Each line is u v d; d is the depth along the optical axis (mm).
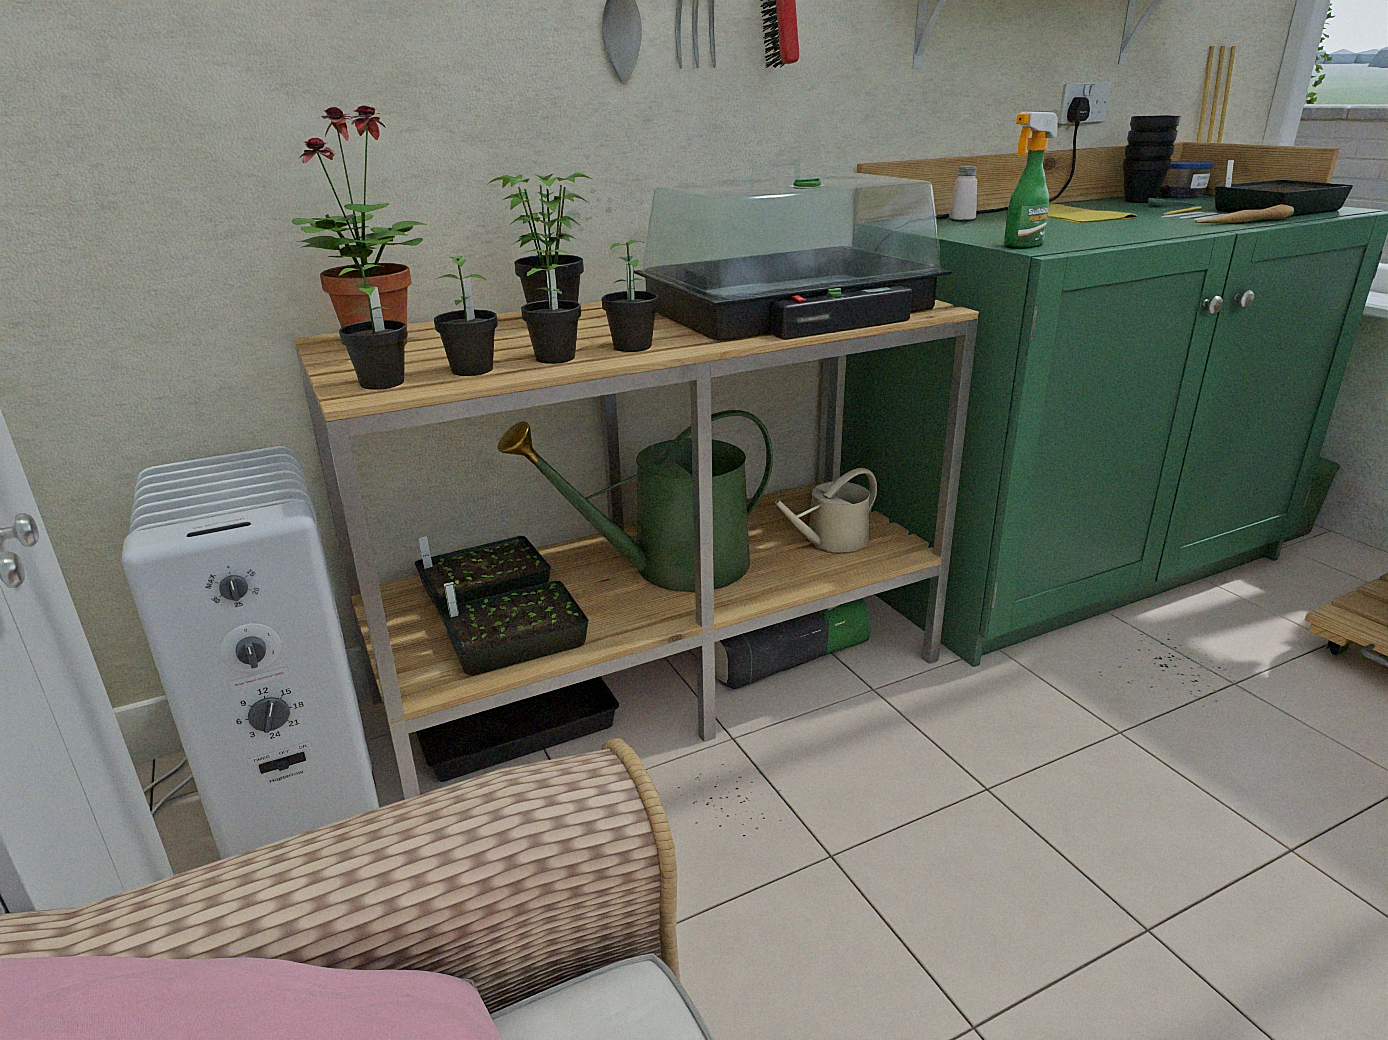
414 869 727
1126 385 1780
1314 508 2417
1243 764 1653
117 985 530
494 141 1593
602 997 772
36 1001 502
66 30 1285
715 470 1846
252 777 1326
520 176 1558
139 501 1324
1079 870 1443
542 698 1865
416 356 1425
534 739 1695
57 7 1271
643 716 1808
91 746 1045
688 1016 761
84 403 1465
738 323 1473
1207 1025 1203
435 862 734
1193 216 1939
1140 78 2202
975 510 1826
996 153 2093
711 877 1438
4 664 829
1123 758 1672
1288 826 1516
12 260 1355
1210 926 1341
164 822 1572
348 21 1429
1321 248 1886
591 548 1922
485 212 1631
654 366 1378
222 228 1459
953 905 1381
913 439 1956
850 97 1871
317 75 1438
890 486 2067
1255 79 2378
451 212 1605
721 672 1882
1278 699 1822
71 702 1007
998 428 1720
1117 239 1701
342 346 1489
